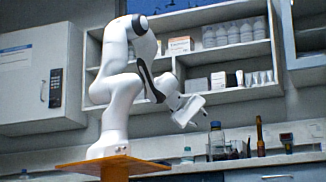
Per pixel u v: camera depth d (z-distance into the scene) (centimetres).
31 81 339.4
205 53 315.9
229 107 320.7
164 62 327.6
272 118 309.8
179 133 326.6
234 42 317.2
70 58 339.7
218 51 313.5
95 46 353.9
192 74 334.8
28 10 397.0
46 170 347.3
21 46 350.5
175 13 325.4
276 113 309.9
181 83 323.6
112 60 228.2
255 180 244.9
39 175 351.2
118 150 212.7
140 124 337.4
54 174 347.6
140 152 327.6
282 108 309.6
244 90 298.8
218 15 328.5
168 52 345.2
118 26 234.3
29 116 332.0
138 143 329.9
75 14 381.1
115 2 373.7
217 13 325.9
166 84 264.4
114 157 198.3
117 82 222.5
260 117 293.8
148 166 214.6
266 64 320.2
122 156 196.6
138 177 264.0
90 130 348.3
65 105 326.3
